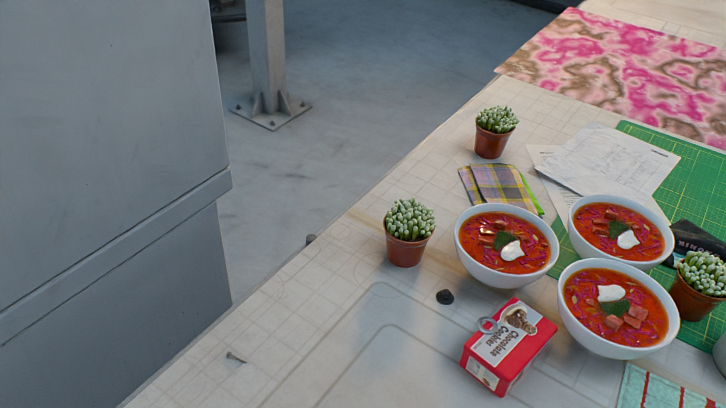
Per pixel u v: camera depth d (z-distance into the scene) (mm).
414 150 1200
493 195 1035
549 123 1269
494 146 1118
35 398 939
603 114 1313
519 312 781
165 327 1158
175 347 1220
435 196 1044
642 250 855
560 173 1118
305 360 758
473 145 1183
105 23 752
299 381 734
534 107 1321
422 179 1082
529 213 894
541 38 1630
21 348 869
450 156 1147
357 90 2940
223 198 2215
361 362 761
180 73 899
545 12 3944
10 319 829
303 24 3553
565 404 729
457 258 923
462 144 1183
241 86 2904
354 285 866
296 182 2318
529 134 1228
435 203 1029
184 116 947
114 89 809
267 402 708
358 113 2763
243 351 764
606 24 1740
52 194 797
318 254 913
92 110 793
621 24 1747
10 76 678
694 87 1443
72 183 817
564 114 1303
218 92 991
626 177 1117
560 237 972
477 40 3513
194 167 1023
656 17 1813
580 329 729
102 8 739
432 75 3117
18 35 665
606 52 1580
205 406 700
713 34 1729
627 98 1378
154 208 982
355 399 718
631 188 1091
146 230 989
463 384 744
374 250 927
